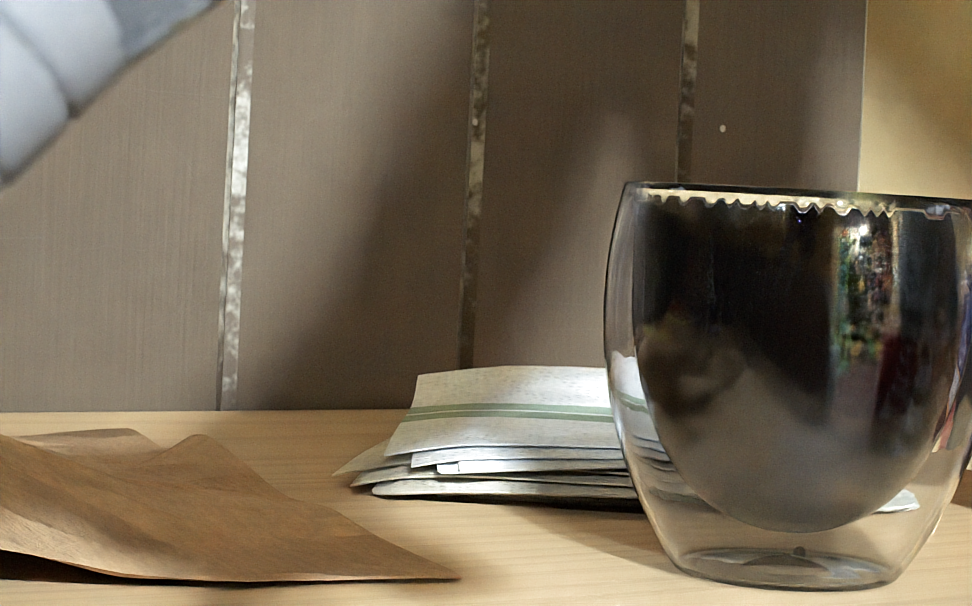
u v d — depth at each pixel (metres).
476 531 0.517
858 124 0.926
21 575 0.427
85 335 0.741
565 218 0.847
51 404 0.736
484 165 0.825
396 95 0.801
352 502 0.555
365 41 0.792
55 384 0.737
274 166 0.776
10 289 0.725
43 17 0.129
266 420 0.736
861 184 0.944
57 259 0.734
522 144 0.833
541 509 0.560
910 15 0.953
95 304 0.743
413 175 0.807
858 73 0.924
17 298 0.727
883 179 0.951
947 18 0.966
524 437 0.580
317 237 0.788
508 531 0.520
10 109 0.129
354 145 0.793
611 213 0.858
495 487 0.559
